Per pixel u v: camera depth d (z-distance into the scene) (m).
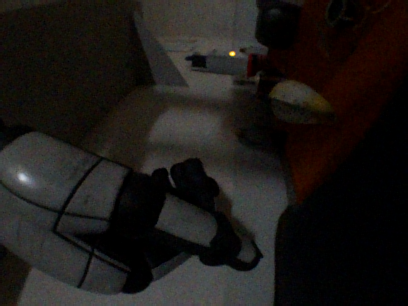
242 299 0.154
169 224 0.065
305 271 0.103
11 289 0.108
